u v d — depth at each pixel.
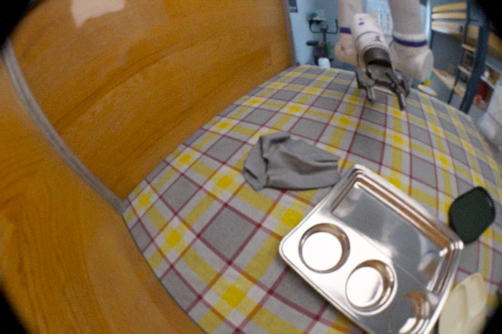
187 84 0.528
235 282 0.269
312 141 0.472
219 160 0.497
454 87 0.729
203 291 0.263
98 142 0.350
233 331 0.203
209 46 0.519
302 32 2.031
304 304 0.218
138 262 0.282
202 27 0.453
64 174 0.223
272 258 0.289
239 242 0.323
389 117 0.482
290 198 0.368
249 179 0.419
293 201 0.361
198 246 0.331
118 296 0.136
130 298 0.155
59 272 0.072
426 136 0.383
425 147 0.358
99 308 0.088
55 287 0.052
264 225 0.338
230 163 0.479
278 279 0.260
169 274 0.293
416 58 0.334
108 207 0.374
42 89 0.146
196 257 0.314
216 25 0.489
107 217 0.319
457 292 0.094
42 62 0.112
